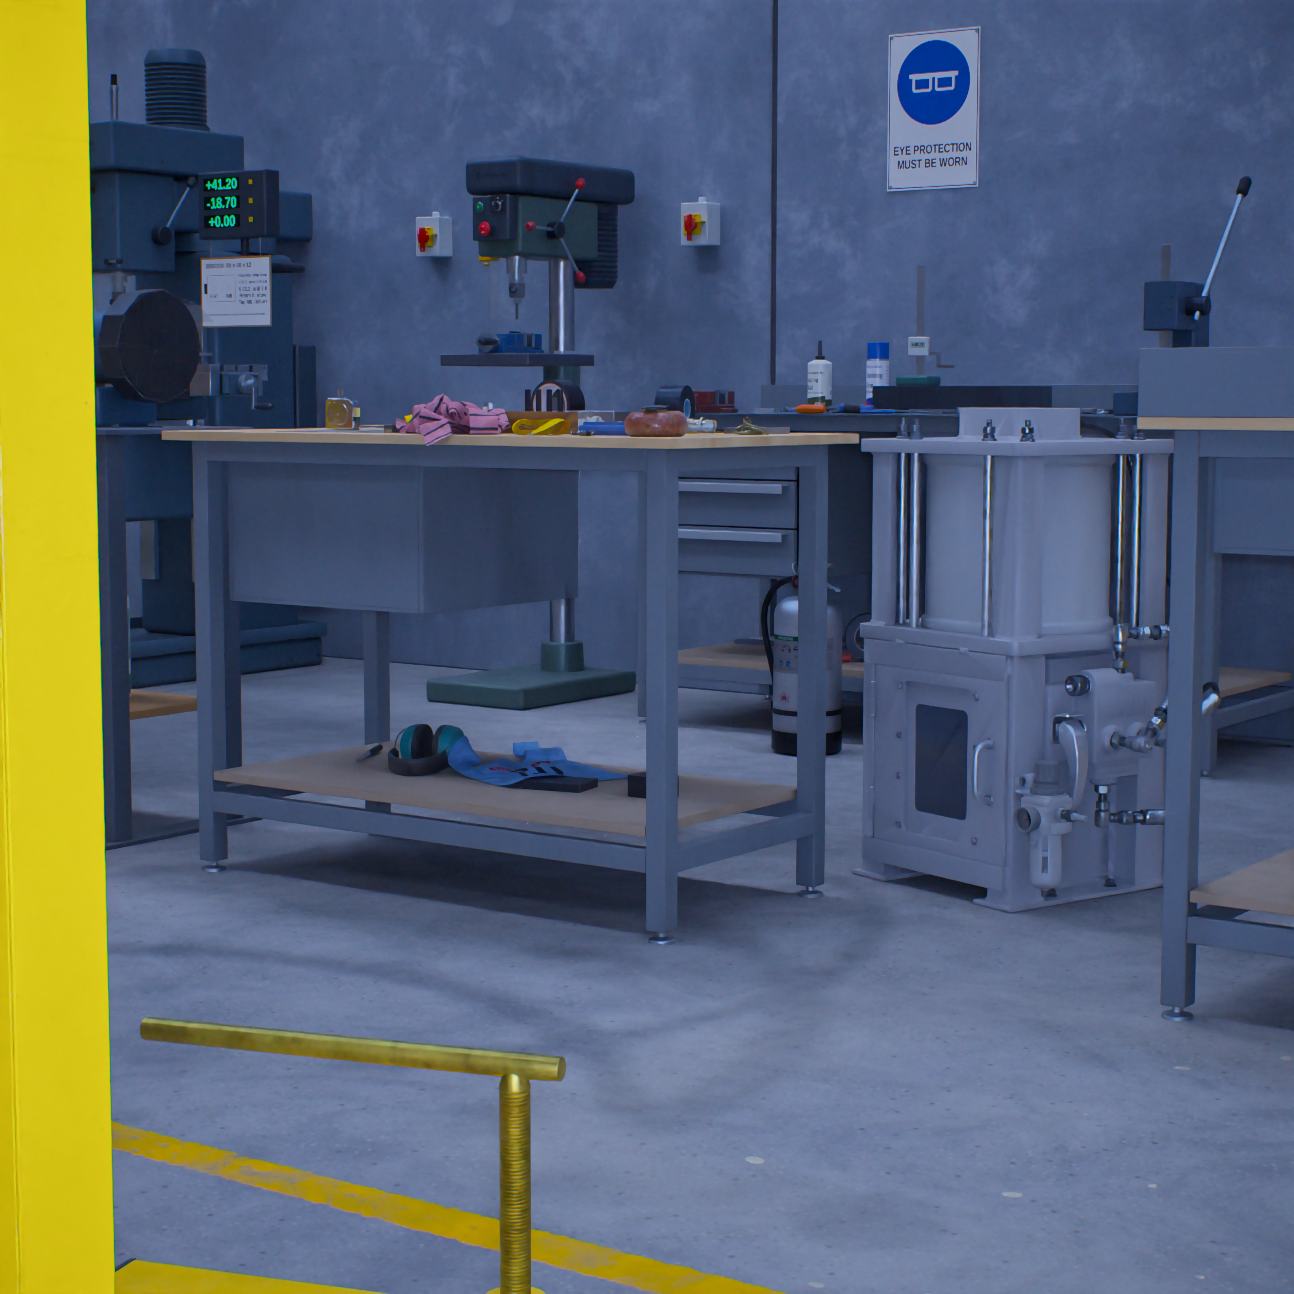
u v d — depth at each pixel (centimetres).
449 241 807.7
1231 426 345.2
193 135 791.9
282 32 845.8
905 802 460.1
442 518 445.3
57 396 78.1
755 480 715.9
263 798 463.8
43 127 77.0
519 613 806.1
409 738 474.4
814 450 440.3
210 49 866.7
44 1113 79.6
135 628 846.1
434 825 438.9
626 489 776.2
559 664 752.5
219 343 800.8
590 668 762.8
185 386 512.9
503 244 720.0
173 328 509.1
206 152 797.0
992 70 688.8
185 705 519.5
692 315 755.7
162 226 783.5
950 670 446.3
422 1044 150.9
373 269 830.6
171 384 509.6
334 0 830.6
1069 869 455.8
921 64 701.5
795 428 648.5
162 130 780.8
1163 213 662.7
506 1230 149.3
